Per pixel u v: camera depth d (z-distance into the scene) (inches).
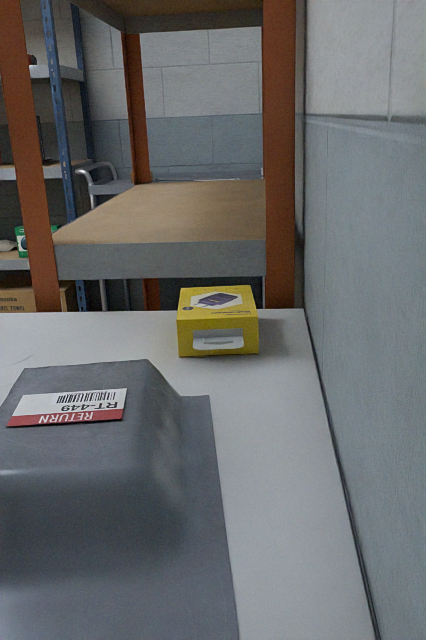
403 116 8.42
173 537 12.88
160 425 15.99
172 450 15.69
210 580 12.01
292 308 28.52
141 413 15.32
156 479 13.53
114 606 11.48
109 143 111.06
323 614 11.13
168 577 12.14
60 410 15.56
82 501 12.68
